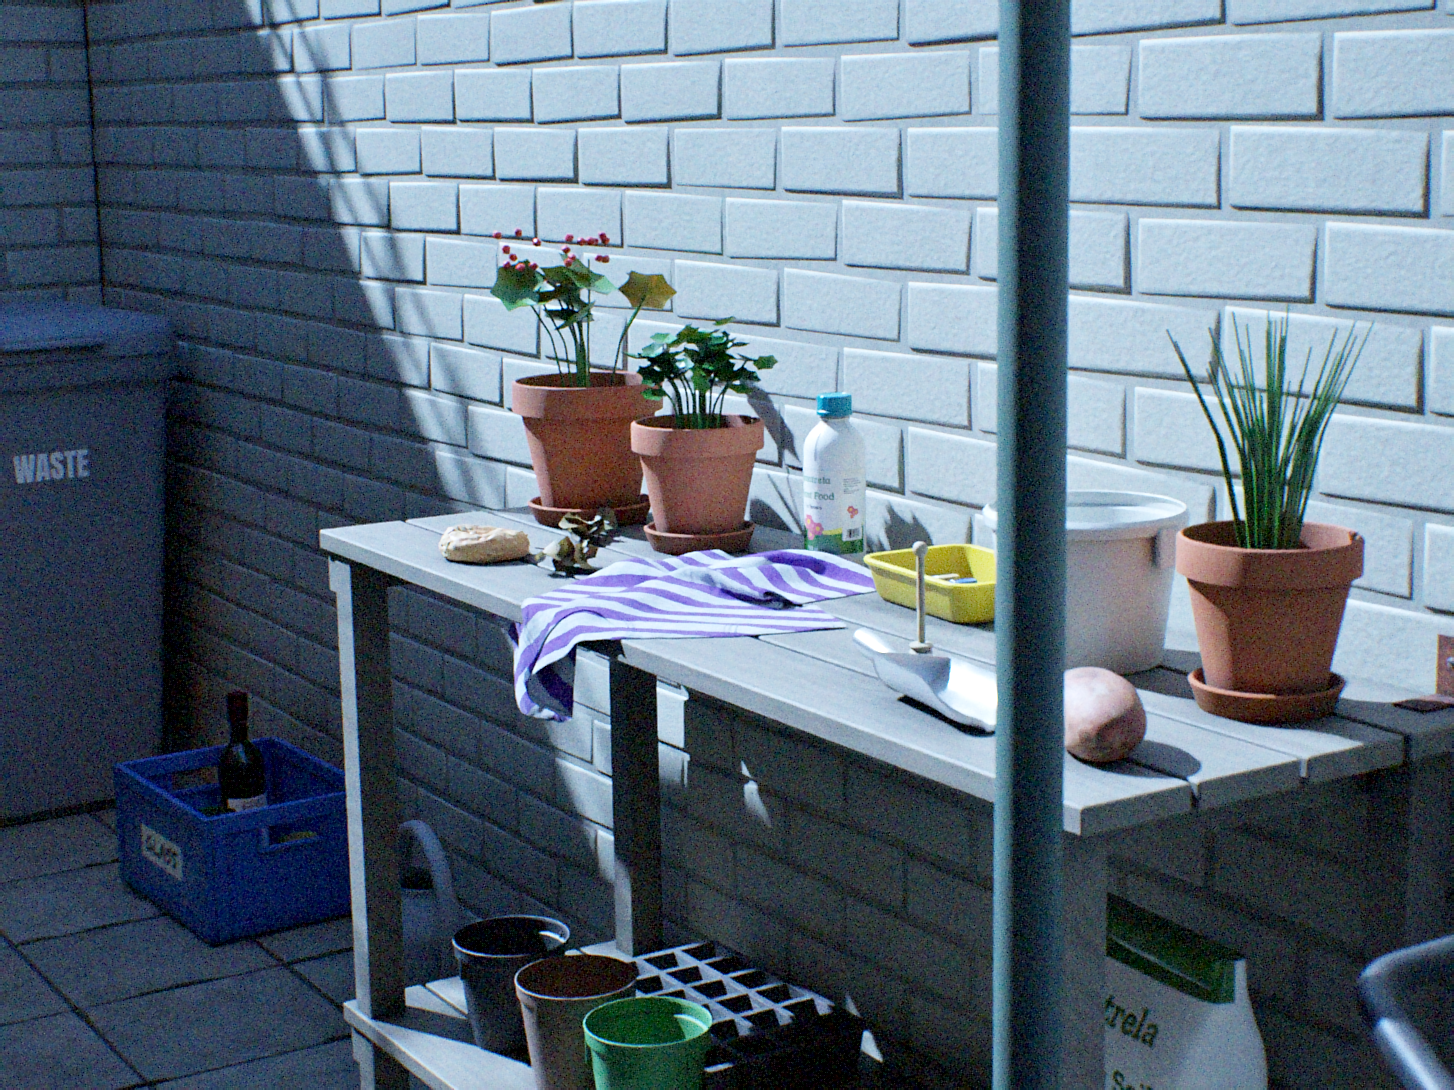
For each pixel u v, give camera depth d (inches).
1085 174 83.60
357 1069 120.67
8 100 173.86
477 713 131.82
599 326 114.65
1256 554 68.12
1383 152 72.01
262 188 149.96
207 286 160.46
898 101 92.43
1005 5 49.72
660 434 95.60
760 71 100.36
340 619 103.98
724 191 104.00
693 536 96.38
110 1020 127.71
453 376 129.19
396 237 133.44
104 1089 118.67
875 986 100.84
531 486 122.78
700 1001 102.89
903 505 95.10
